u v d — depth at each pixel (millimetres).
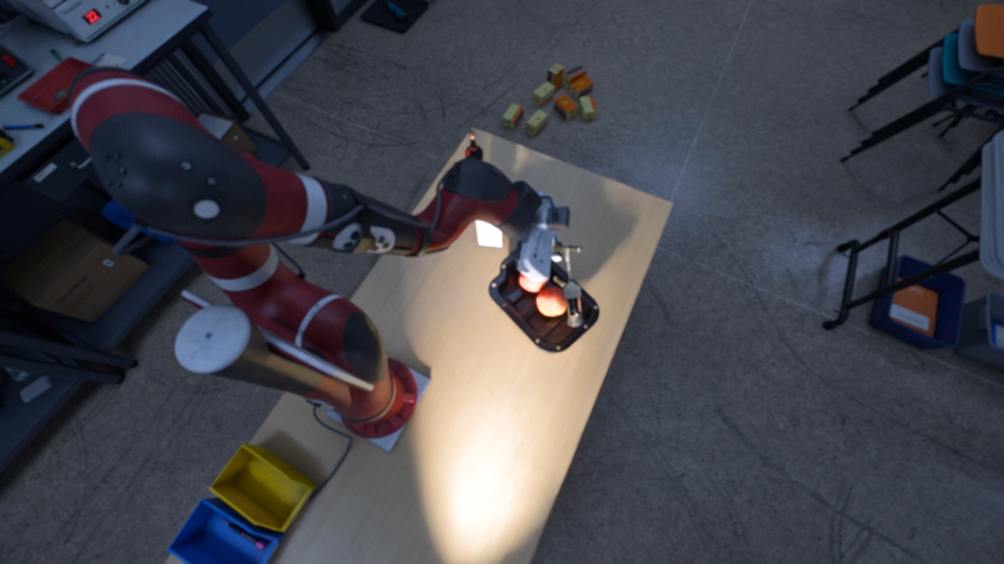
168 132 337
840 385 1718
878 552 1470
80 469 1636
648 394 1718
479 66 2585
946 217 1475
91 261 1605
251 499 900
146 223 370
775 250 1993
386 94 2495
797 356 1773
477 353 1037
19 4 1333
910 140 2267
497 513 887
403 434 959
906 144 2255
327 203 467
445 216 669
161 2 1453
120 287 1751
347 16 2785
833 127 2317
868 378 1728
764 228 2047
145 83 393
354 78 2560
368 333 694
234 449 1657
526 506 891
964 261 1292
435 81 2535
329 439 957
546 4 2837
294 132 2378
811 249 1992
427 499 901
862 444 1621
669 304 1886
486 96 2472
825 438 1633
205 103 2180
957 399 1686
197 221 359
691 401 1702
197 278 1988
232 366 427
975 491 1545
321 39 2717
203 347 418
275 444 955
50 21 1333
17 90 1275
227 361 416
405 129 2372
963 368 1738
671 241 2025
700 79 2499
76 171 1308
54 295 1545
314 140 2349
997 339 1738
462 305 1093
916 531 1495
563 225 719
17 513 1575
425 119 2402
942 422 1650
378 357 710
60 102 1209
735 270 1952
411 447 946
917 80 2461
